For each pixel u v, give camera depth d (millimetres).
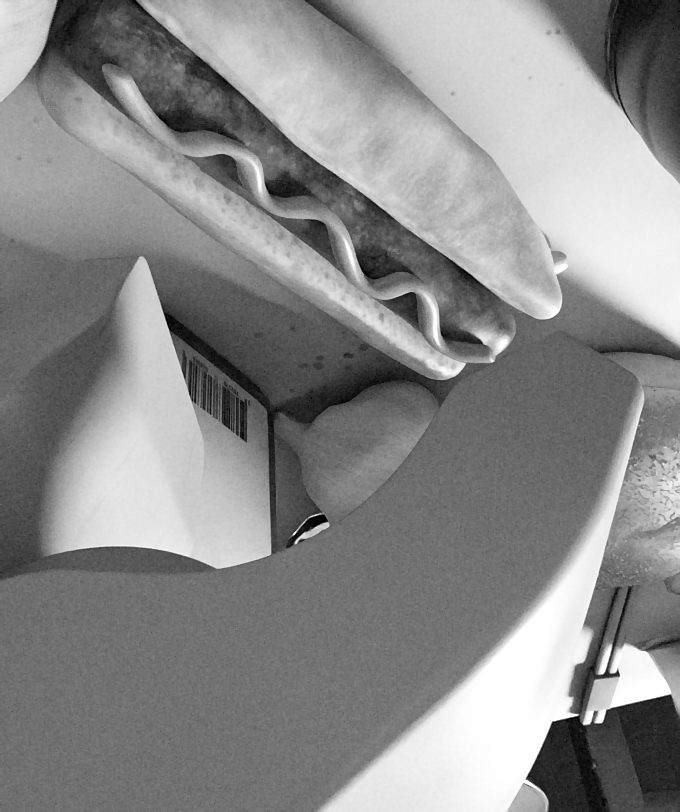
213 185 206
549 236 272
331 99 190
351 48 197
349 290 230
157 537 176
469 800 117
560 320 300
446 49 224
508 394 120
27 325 140
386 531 99
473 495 104
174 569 114
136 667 90
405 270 221
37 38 165
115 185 248
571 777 1892
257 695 87
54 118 190
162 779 82
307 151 193
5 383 126
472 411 116
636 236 274
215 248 267
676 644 488
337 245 209
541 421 116
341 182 209
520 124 242
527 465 108
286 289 281
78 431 143
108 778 82
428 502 103
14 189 247
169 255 268
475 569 95
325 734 83
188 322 289
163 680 89
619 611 455
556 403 119
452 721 90
